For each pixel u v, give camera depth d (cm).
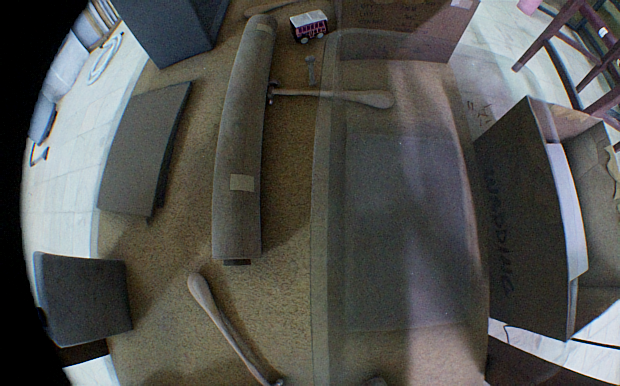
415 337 36.3
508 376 29.0
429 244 39.8
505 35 84.6
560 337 23.5
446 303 37.9
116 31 71.8
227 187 31.1
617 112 90.1
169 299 33.4
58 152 52.1
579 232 40.3
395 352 35.6
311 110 43.1
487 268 39.8
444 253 39.7
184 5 28.6
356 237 39.1
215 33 44.9
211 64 44.2
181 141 39.8
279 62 45.2
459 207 41.6
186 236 36.3
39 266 9.4
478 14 86.3
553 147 44.1
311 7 50.4
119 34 65.3
